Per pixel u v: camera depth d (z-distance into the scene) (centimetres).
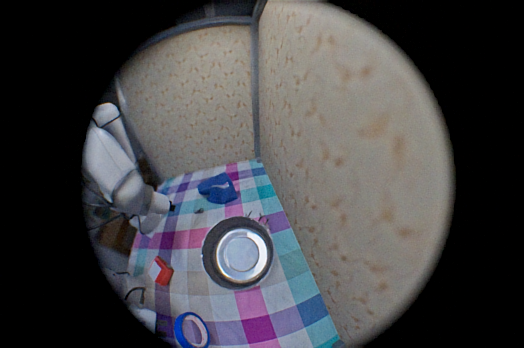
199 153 48.9
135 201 9.1
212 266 19.9
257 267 22.4
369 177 7.2
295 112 16.7
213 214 34.4
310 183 17.8
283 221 33.3
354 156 8.5
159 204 16.4
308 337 7.3
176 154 43.6
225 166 57.4
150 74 13.0
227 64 25.1
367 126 6.1
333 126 10.1
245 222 29.4
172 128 34.4
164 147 38.0
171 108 28.4
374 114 5.0
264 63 21.7
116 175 5.8
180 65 17.7
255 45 20.5
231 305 14.3
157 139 33.6
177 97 26.6
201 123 39.3
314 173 16.1
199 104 33.1
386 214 5.5
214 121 41.1
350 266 9.3
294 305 14.7
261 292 17.6
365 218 7.9
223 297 15.6
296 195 24.3
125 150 13.2
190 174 52.2
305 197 20.4
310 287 17.8
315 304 14.1
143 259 15.7
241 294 16.8
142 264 14.3
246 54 23.8
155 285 11.7
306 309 13.5
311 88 10.8
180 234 26.8
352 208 9.6
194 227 29.7
